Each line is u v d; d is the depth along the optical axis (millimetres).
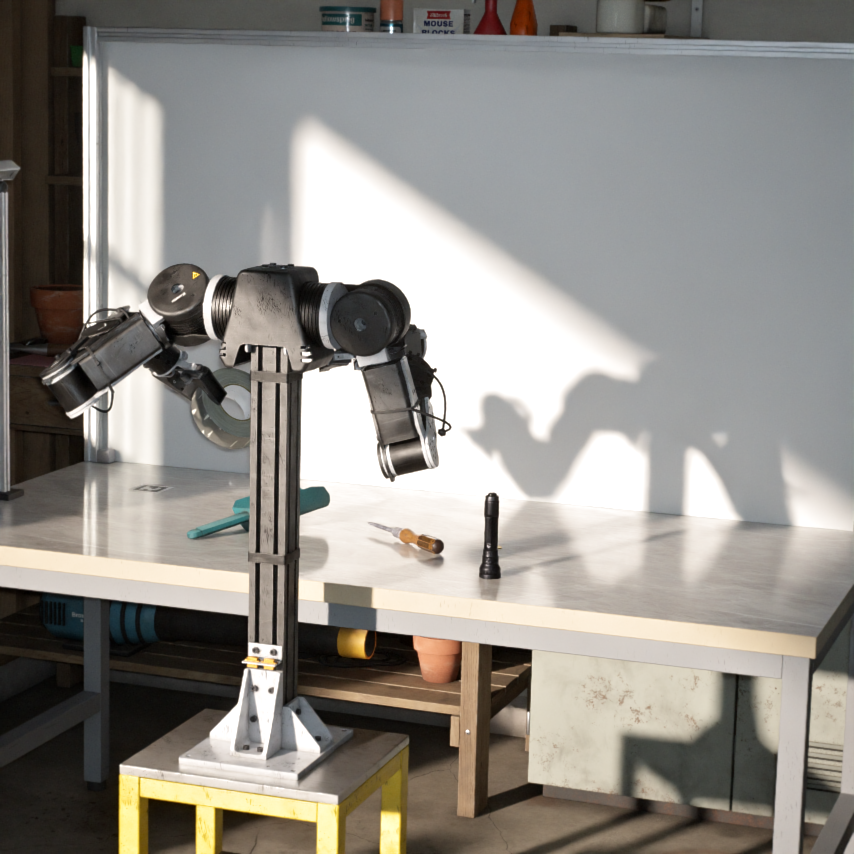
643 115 4033
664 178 4037
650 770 4489
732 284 4024
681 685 4437
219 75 4311
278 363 3309
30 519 3942
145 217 4413
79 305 5012
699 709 4432
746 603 3458
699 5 4635
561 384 4166
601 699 4503
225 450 4431
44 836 4329
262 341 3276
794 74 3927
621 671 4478
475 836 4389
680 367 4081
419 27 4775
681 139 4015
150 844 4300
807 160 3943
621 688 4484
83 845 4285
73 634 4807
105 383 3316
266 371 3308
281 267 3285
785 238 3978
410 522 3998
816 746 4354
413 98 4180
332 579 3548
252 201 4327
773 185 3970
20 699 5235
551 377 4170
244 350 3389
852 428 3988
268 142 4296
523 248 4151
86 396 3318
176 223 4391
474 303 4201
